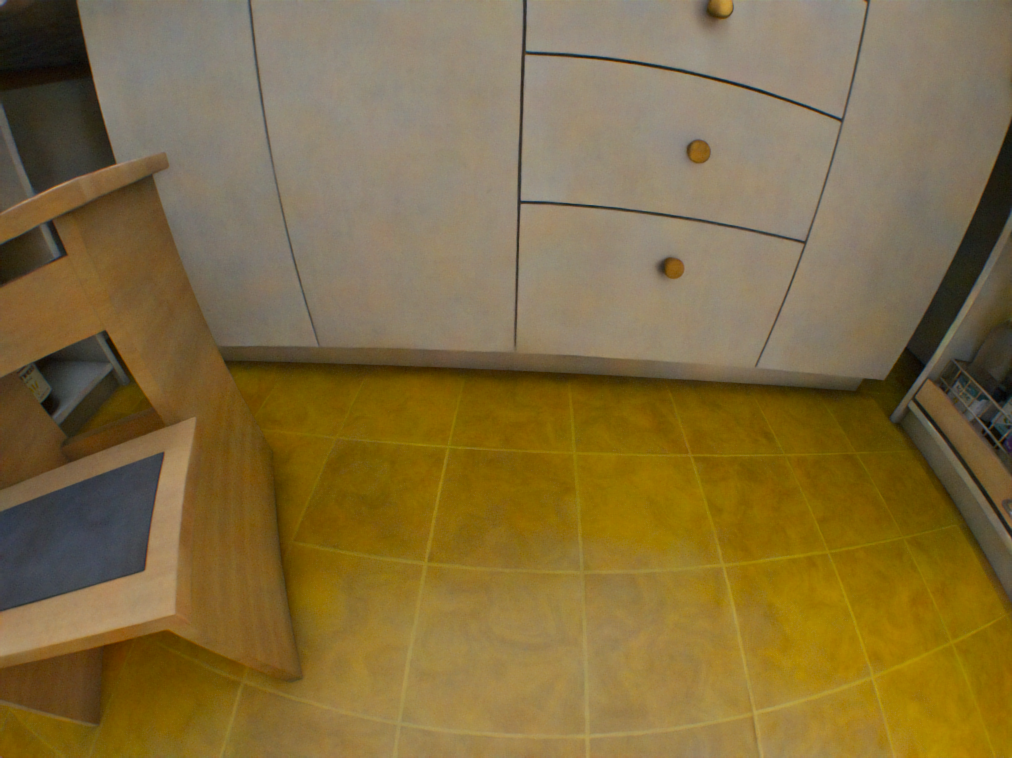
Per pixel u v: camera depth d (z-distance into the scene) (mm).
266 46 325
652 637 384
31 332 162
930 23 222
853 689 294
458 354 732
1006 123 263
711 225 489
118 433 372
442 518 505
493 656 369
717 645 369
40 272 149
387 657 358
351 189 473
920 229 427
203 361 371
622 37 336
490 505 525
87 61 485
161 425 408
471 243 530
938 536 435
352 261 549
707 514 514
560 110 404
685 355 644
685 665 355
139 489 219
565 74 373
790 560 446
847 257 488
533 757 285
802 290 539
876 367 630
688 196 465
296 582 412
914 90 292
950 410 500
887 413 688
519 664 363
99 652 264
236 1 275
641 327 612
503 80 381
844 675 310
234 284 569
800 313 568
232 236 508
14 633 106
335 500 513
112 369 641
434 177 466
